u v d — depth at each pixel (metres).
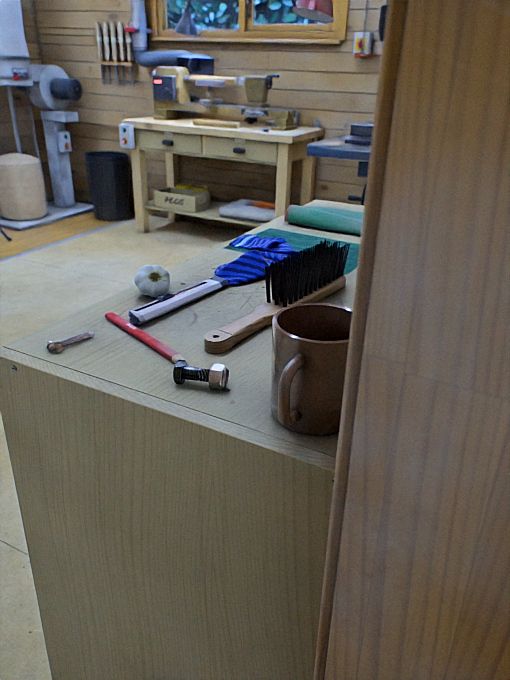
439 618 0.278
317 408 0.482
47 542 0.722
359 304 0.249
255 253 0.856
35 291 3.178
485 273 0.206
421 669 0.296
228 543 0.555
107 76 4.495
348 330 0.522
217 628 0.617
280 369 0.486
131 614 0.691
